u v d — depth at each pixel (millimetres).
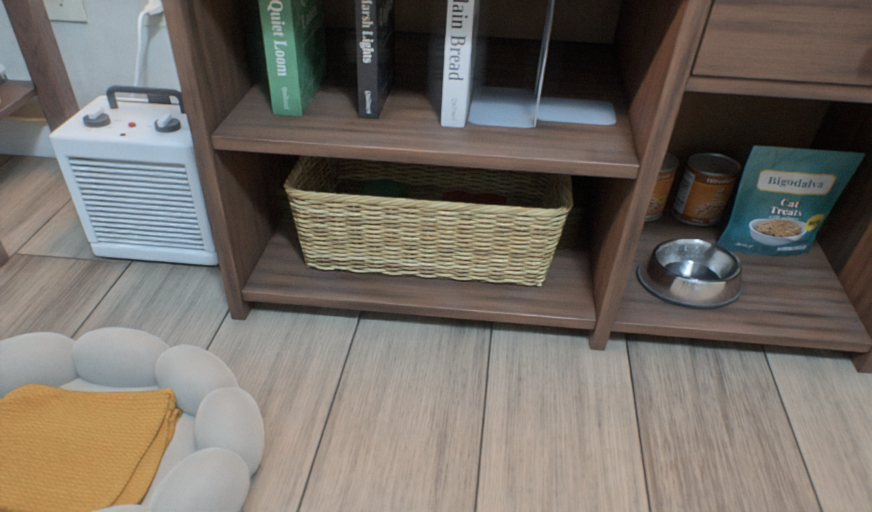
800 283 1059
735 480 837
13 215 1247
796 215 1052
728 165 1141
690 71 734
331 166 1169
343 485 816
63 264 1137
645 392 948
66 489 733
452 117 863
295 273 1043
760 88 729
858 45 685
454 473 834
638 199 830
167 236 1143
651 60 813
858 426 910
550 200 1099
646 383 961
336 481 820
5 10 1136
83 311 1047
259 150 841
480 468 841
